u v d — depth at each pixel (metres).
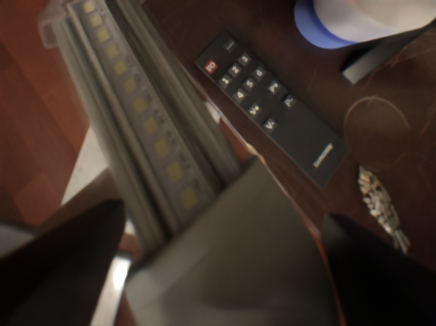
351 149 0.251
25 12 0.903
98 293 0.060
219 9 0.285
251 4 0.288
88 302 0.055
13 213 0.745
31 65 0.855
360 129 0.256
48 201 0.755
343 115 0.259
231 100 0.260
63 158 0.785
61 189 0.763
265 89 0.245
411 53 0.278
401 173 0.247
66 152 0.789
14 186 0.763
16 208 0.748
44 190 0.762
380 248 0.055
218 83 0.246
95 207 0.067
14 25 0.890
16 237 0.231
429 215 0.238
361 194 0.241
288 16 0.285
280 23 0.283
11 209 0.747
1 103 0.822
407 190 0.243
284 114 0.240
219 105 0.258
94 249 0.056
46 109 0.820
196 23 0.280
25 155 0.784
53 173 0.774
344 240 0.062
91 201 0.404
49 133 0.802
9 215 0.744
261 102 0.242
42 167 0.777
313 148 0.233
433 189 0.244
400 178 0.245
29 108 0.820
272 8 0.287
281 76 0.268
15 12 0.902
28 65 0.855
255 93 0.244
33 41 0.877
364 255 0.053
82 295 0.052
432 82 0.271
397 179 0.245
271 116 0.239
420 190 0.243
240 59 0.250
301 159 0.230
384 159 0.249
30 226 0.239
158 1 0.286
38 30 0.887
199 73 0.266
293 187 0.241
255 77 0.248
